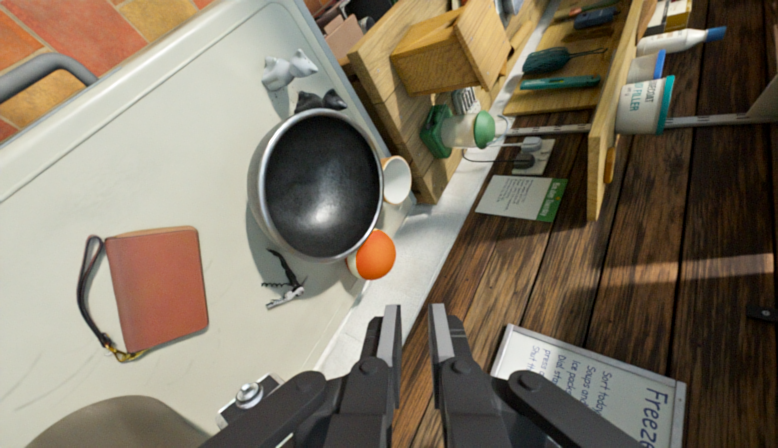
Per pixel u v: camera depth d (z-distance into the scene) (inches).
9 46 30.92
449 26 24.23
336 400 3.37
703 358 18.48
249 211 20.13
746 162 24.43
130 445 12.42
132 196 15.38
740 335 18.38
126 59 37.79
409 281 32.11
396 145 30.62
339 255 20.38
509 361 22.86
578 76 37.81
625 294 22.46
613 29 41.05
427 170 33.48
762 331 18.07
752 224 21.63
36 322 13.48
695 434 16.74
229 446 2.68
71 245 13.96
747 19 33.80
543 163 33.47
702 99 29.96
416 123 30.60
